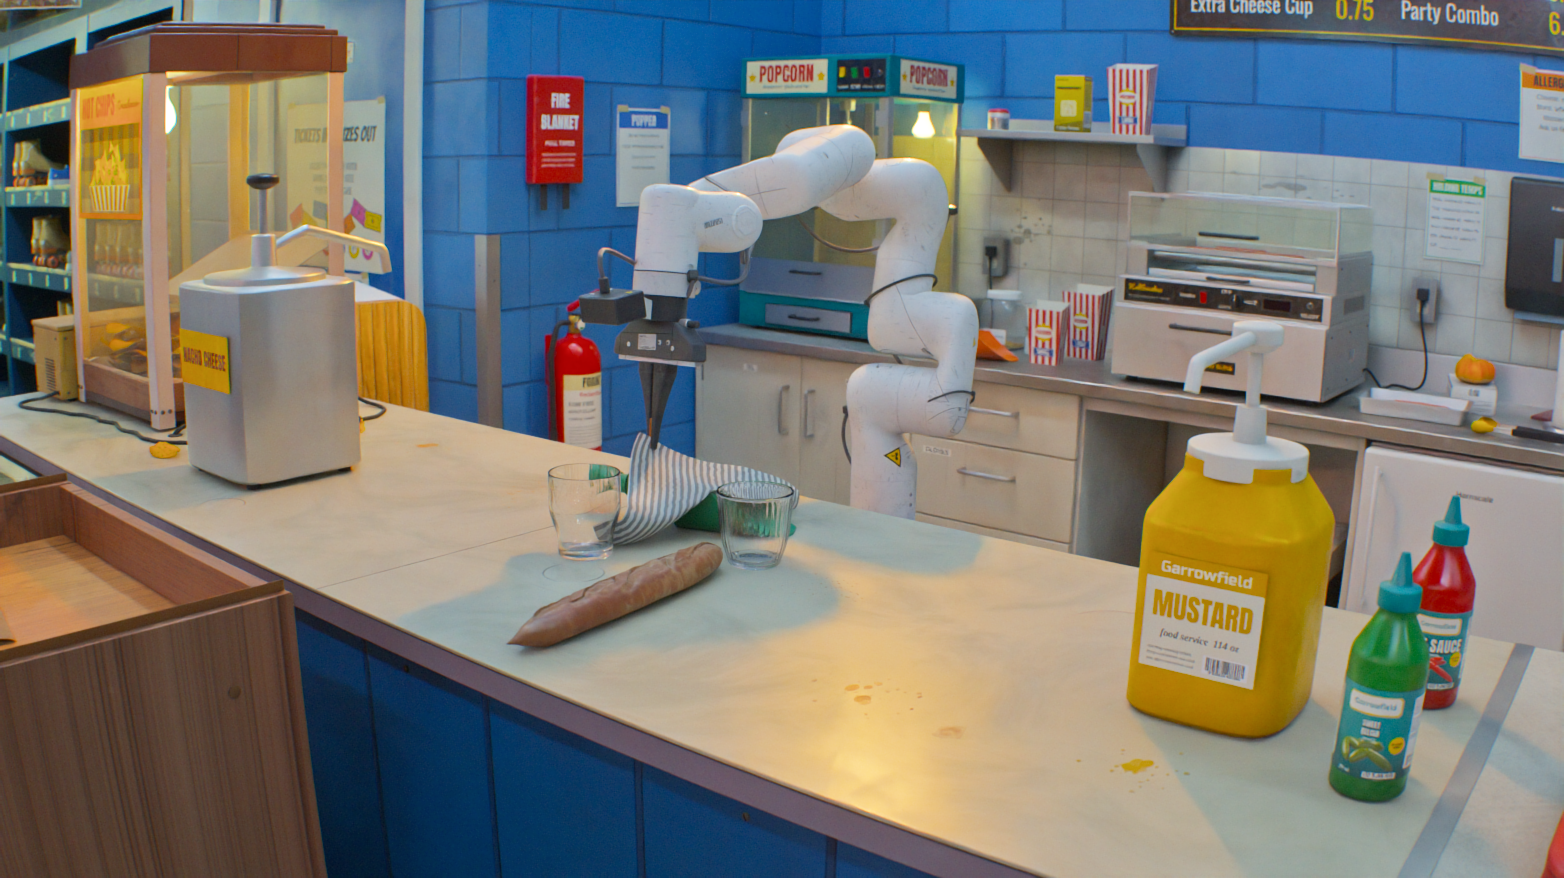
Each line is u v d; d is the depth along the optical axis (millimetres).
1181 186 3661
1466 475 2677
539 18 3401
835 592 1358
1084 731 1028
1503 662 1143
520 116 3408
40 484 1384
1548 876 681
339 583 1332
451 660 1173
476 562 1422
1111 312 3860
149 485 1684
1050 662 1174
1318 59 3353
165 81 1909
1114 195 3795
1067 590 1373
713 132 4010
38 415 2118
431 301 3567
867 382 1864
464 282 3464
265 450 1671
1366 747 879
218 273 1714
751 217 1605
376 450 1931
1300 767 951
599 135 3642
